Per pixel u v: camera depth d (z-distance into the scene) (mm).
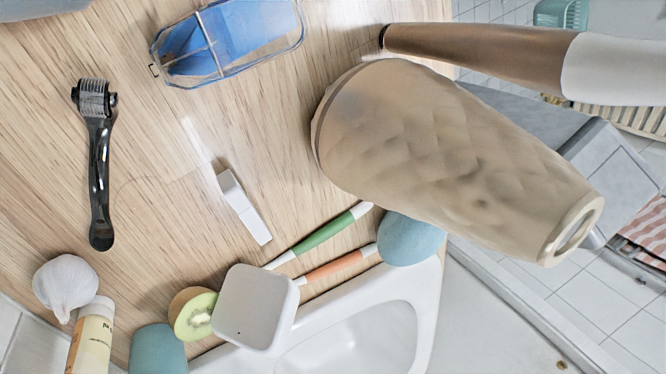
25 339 230
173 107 185
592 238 648
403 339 516
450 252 1411
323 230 267
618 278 869
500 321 1087
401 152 133
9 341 217
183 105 186
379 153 144
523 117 875
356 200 267
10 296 234
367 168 153
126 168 199
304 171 235
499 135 105
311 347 641
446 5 187
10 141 171
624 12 874
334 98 171
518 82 115
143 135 190
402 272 315
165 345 270
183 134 196
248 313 231
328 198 257
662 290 760
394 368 574
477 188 105
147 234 232
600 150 664
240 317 233
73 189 198
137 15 153
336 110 168
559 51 89
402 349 540
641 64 65
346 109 161
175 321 232
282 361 548
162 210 224
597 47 76
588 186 81
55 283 194
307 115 210
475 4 1041
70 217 208
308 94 201
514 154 98
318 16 174
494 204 100
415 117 129
